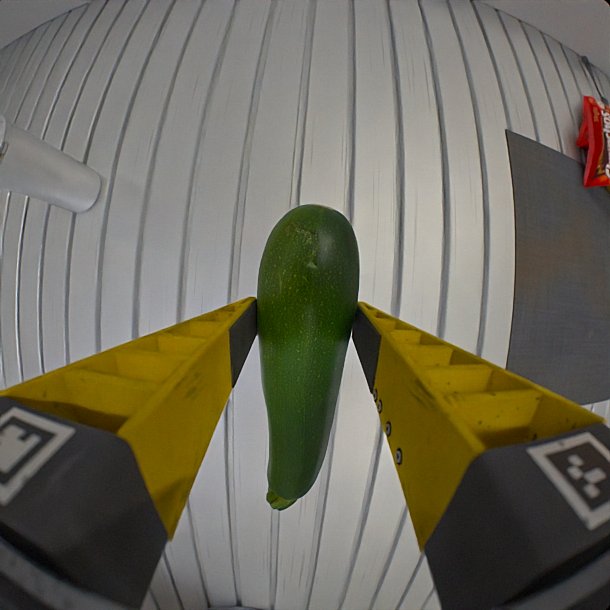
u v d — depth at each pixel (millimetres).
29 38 256
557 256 285
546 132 279
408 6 268
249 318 131
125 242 282
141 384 54
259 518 299
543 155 279
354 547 316
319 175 281
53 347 287
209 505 298
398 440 71
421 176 282
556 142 280
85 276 283
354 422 294
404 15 269
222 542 301
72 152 275
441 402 52
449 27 270
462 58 285
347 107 278
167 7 264
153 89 273
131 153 277
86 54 265
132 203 280
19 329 291
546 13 220
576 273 287
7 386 289
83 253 282
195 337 85
